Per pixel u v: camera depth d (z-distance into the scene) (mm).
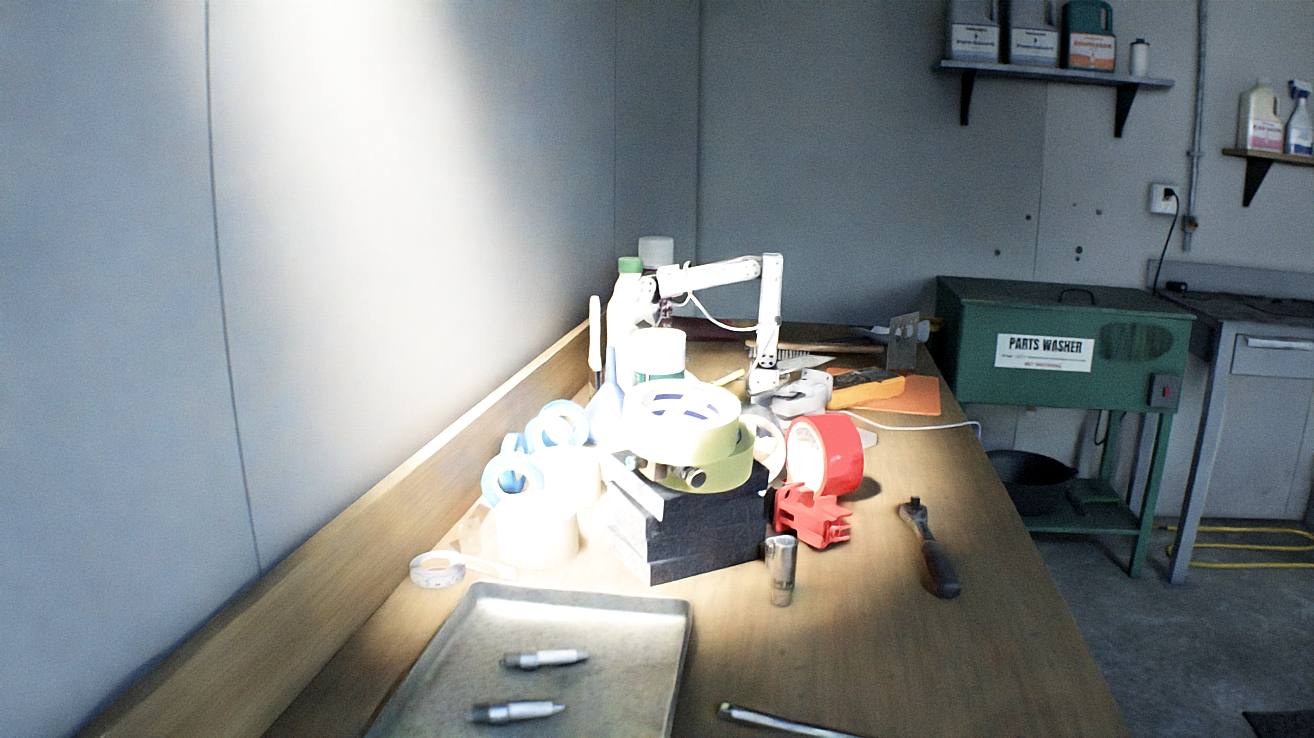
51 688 381
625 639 687
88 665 410
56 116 372
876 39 2712
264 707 545
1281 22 2424
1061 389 2389
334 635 646
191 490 508
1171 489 2932
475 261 989
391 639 677
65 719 389
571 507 838
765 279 1059
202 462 519
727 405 771
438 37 832
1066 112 2662
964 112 2716
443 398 920
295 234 615
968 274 2868
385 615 713
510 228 1101
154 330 467
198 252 503
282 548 617
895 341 1445
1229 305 2433
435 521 845
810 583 787
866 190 2854
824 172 2863
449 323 925
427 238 853
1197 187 2639
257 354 577
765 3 2742
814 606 745
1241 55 2487
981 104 2708
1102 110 2636
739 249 2984
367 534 701
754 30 2773
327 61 633
